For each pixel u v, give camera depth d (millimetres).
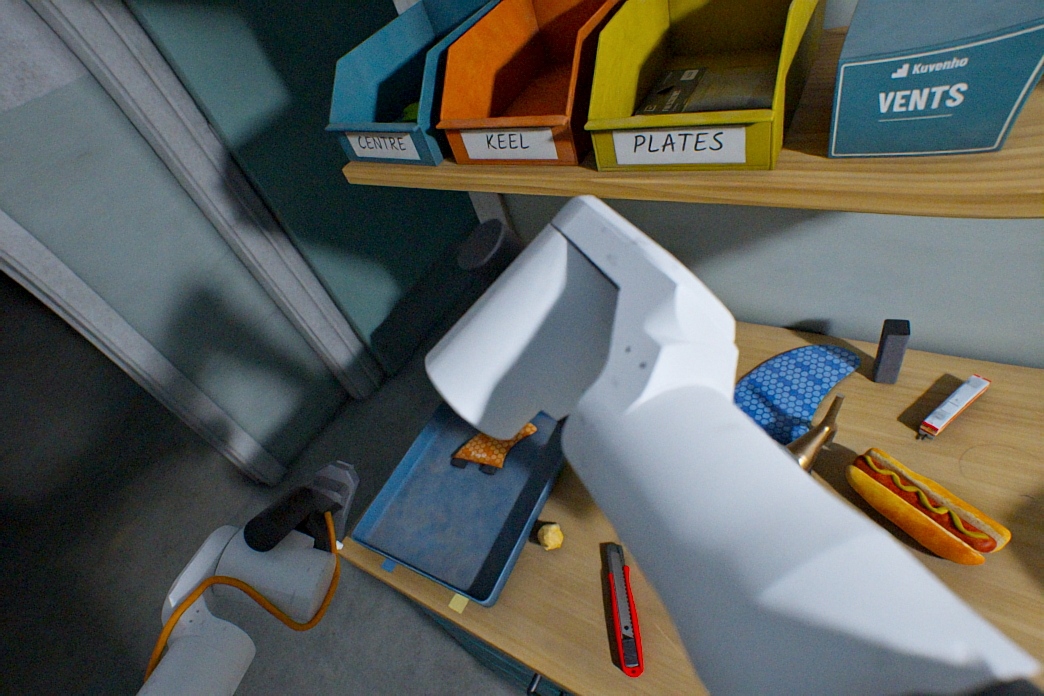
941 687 128
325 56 1753
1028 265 659
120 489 2359
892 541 163
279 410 2065
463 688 1449
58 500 2433
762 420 790
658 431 194
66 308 1467
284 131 1700
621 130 486
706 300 221
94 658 1846
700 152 468
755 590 153
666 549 178
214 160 1588
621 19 509
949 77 372
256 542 535
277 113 1670
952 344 777
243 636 489
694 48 615
